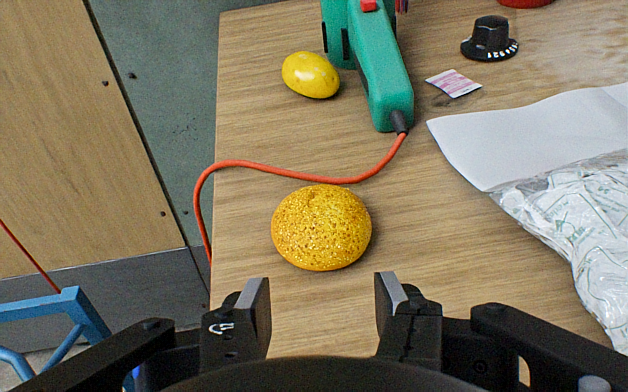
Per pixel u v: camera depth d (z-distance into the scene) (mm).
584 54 518
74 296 679
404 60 557
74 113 828
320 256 330
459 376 128
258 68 588
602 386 88
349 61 546
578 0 614
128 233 1018
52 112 822
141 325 133
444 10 642
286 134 478
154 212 989
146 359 121
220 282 352
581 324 293
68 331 1206
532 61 520
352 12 487
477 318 126
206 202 988
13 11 712
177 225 1019
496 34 520
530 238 346
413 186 400
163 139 880
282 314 325
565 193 313
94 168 904
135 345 119
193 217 1010
